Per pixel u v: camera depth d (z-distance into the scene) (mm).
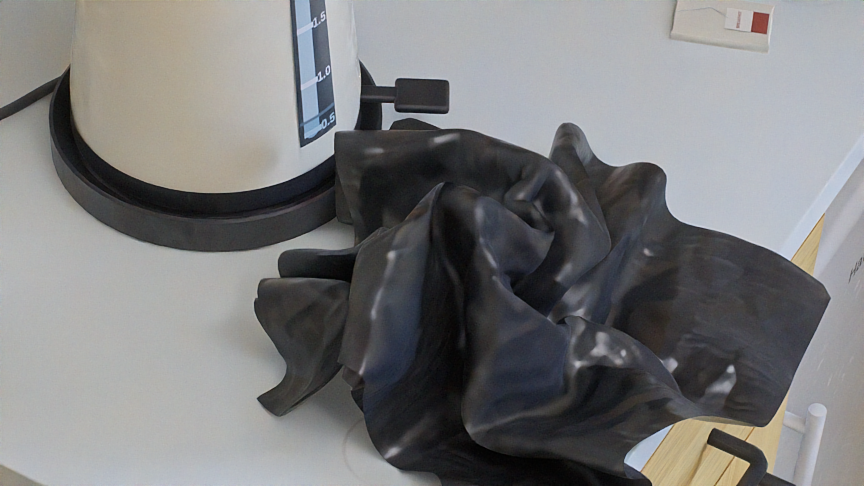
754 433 1471
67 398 1248
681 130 1419
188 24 1251
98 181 1340
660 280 1320
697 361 1275
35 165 1372
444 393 1243
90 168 1351
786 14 1500
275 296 1234
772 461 1549
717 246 1342
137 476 1214
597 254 1256
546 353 1209
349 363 1166
